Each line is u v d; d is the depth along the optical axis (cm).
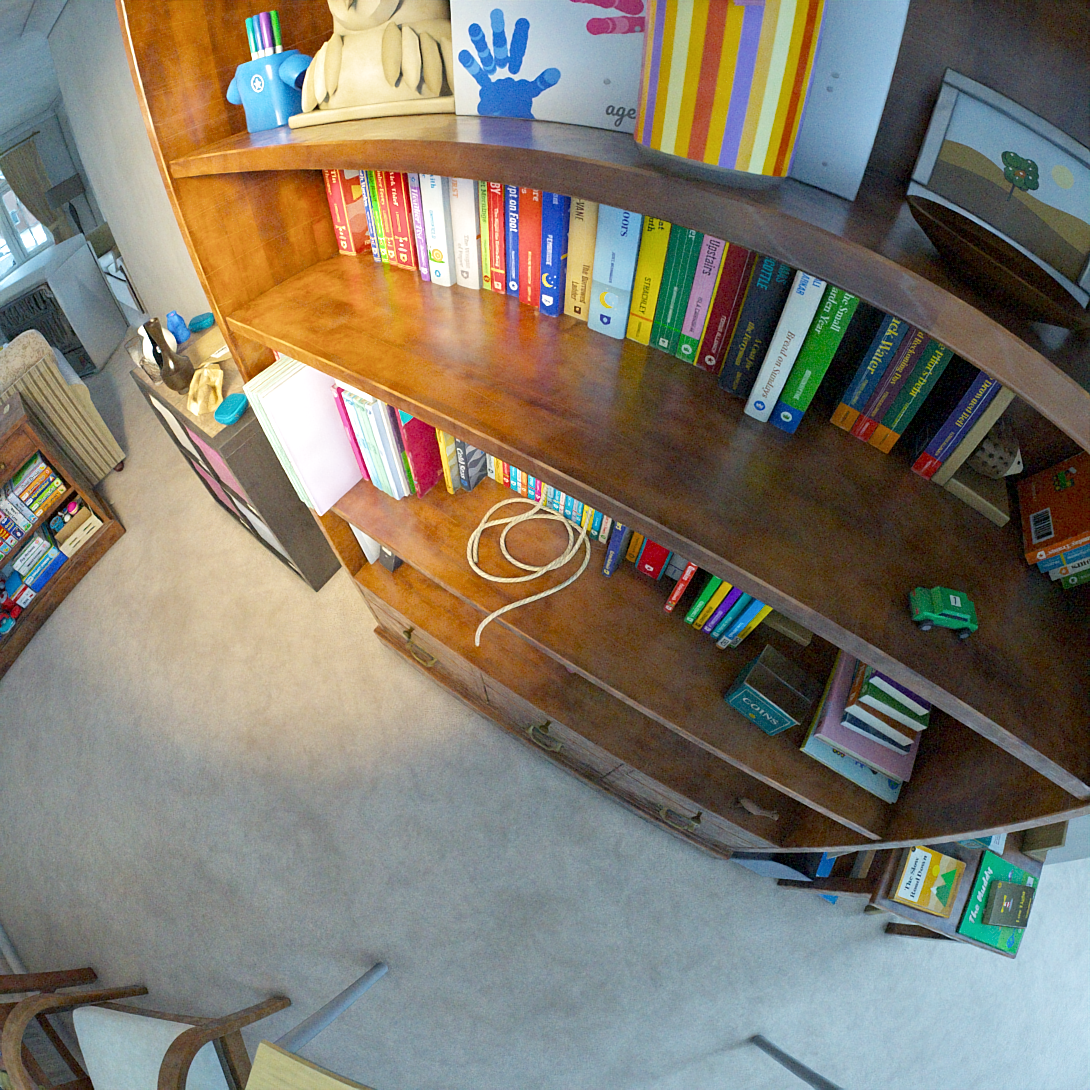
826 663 70.0
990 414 31.8
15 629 139.9
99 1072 38.6
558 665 106.9
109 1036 47.4
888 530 37.1
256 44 28.8
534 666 106.8
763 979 96.2
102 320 254.7
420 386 46.0
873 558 35.4
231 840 118.2
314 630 160.5
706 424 43.5
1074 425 12.6
